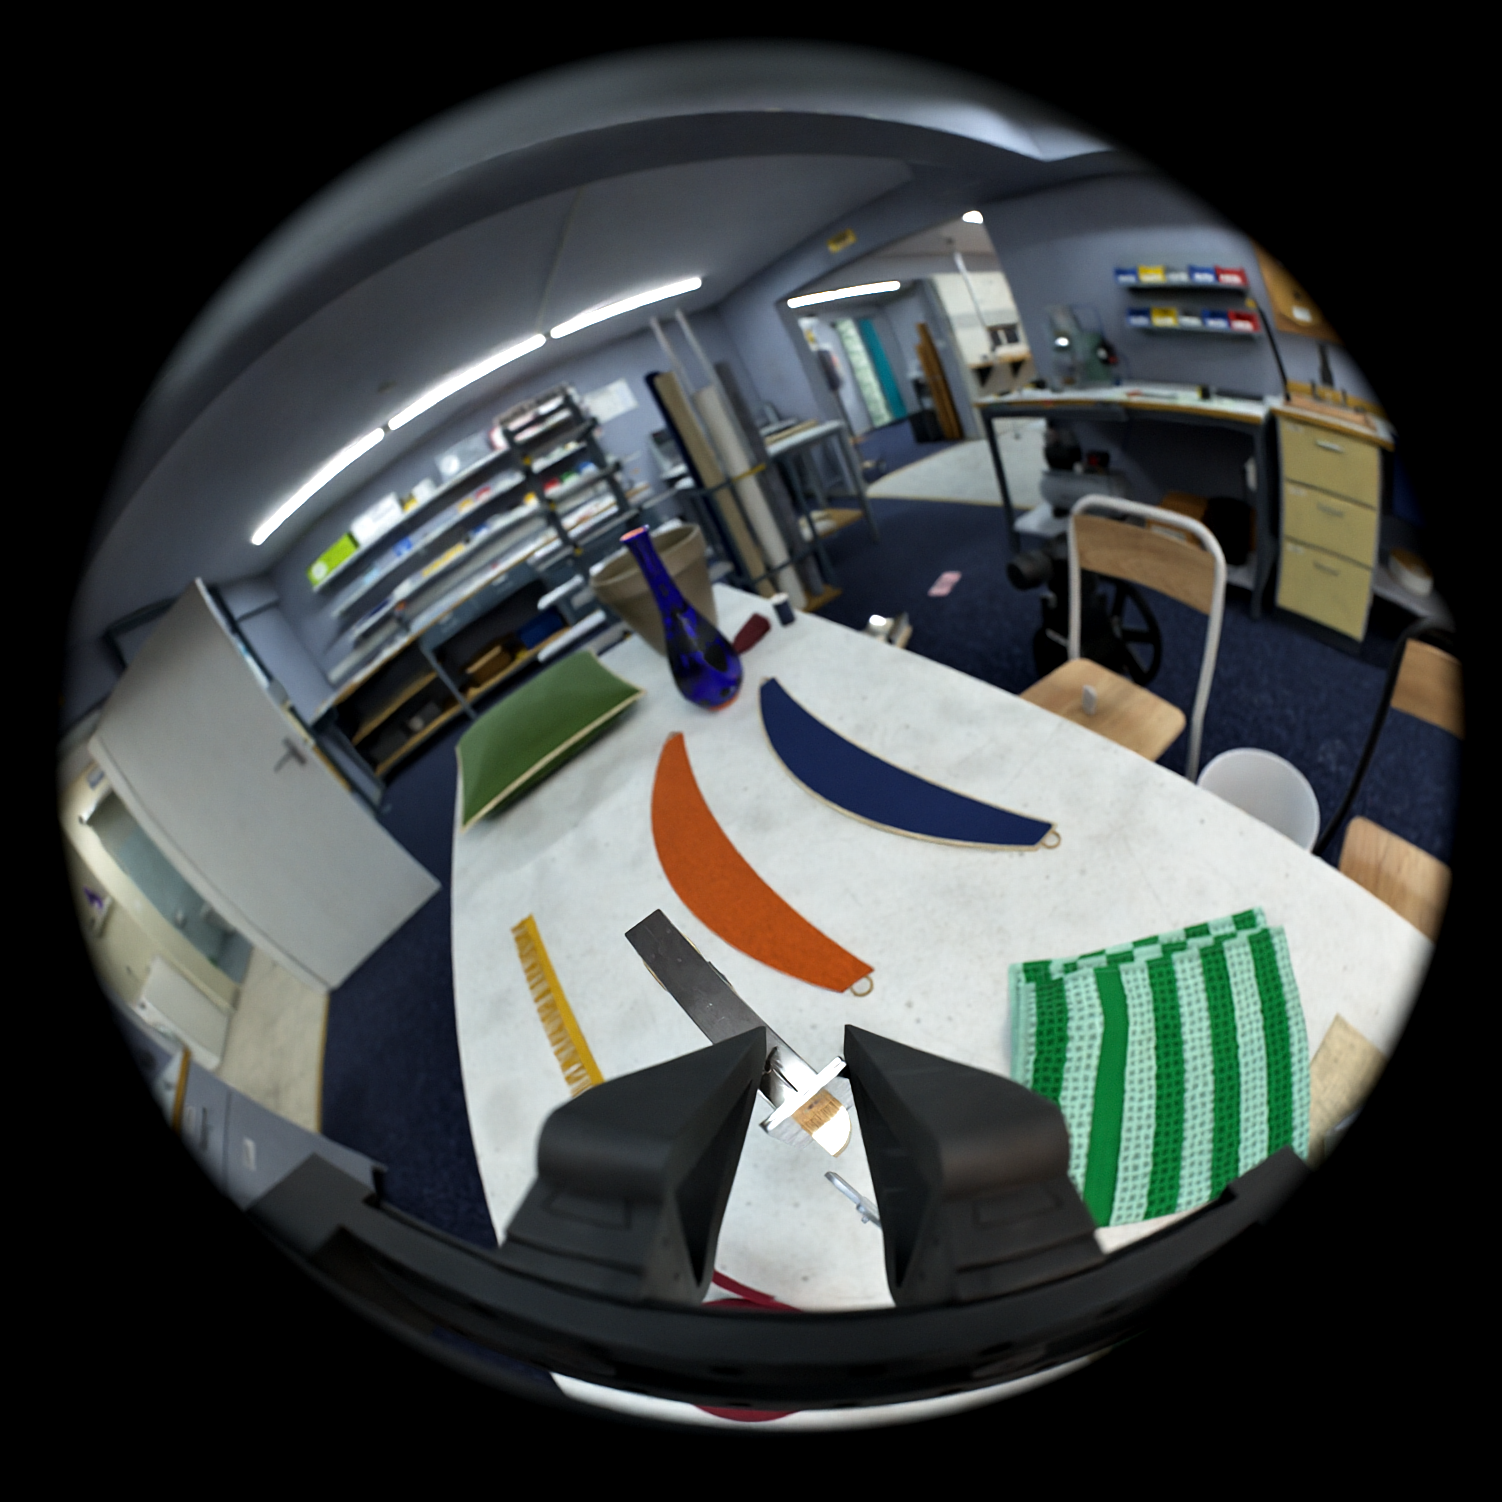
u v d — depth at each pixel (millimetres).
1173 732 768
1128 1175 177
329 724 3236
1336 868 662
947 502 3427
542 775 833
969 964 365
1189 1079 202
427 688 4159
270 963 2365
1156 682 1417
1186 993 248
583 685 903
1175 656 1452
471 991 538
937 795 506
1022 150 745
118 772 928
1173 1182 153
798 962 425
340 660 3615
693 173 1138
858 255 2334
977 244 3314
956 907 409
